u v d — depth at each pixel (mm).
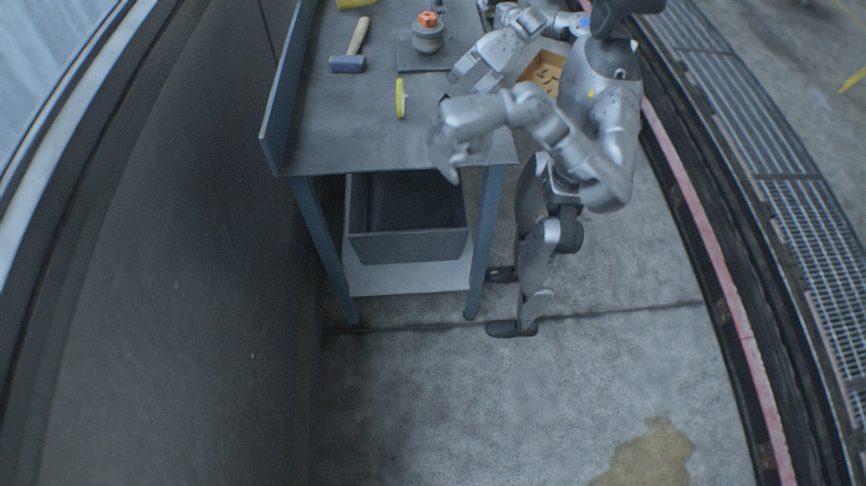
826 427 1377
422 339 1678
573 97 824
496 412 1528
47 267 421
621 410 1515
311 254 1726
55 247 436
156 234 679
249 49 1129
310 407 1422
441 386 1582
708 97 2474
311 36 1223
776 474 1246
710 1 3231
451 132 581
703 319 1695
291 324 1466
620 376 1584
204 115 868
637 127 718
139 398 586
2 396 339
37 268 410
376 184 1737
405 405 1546
